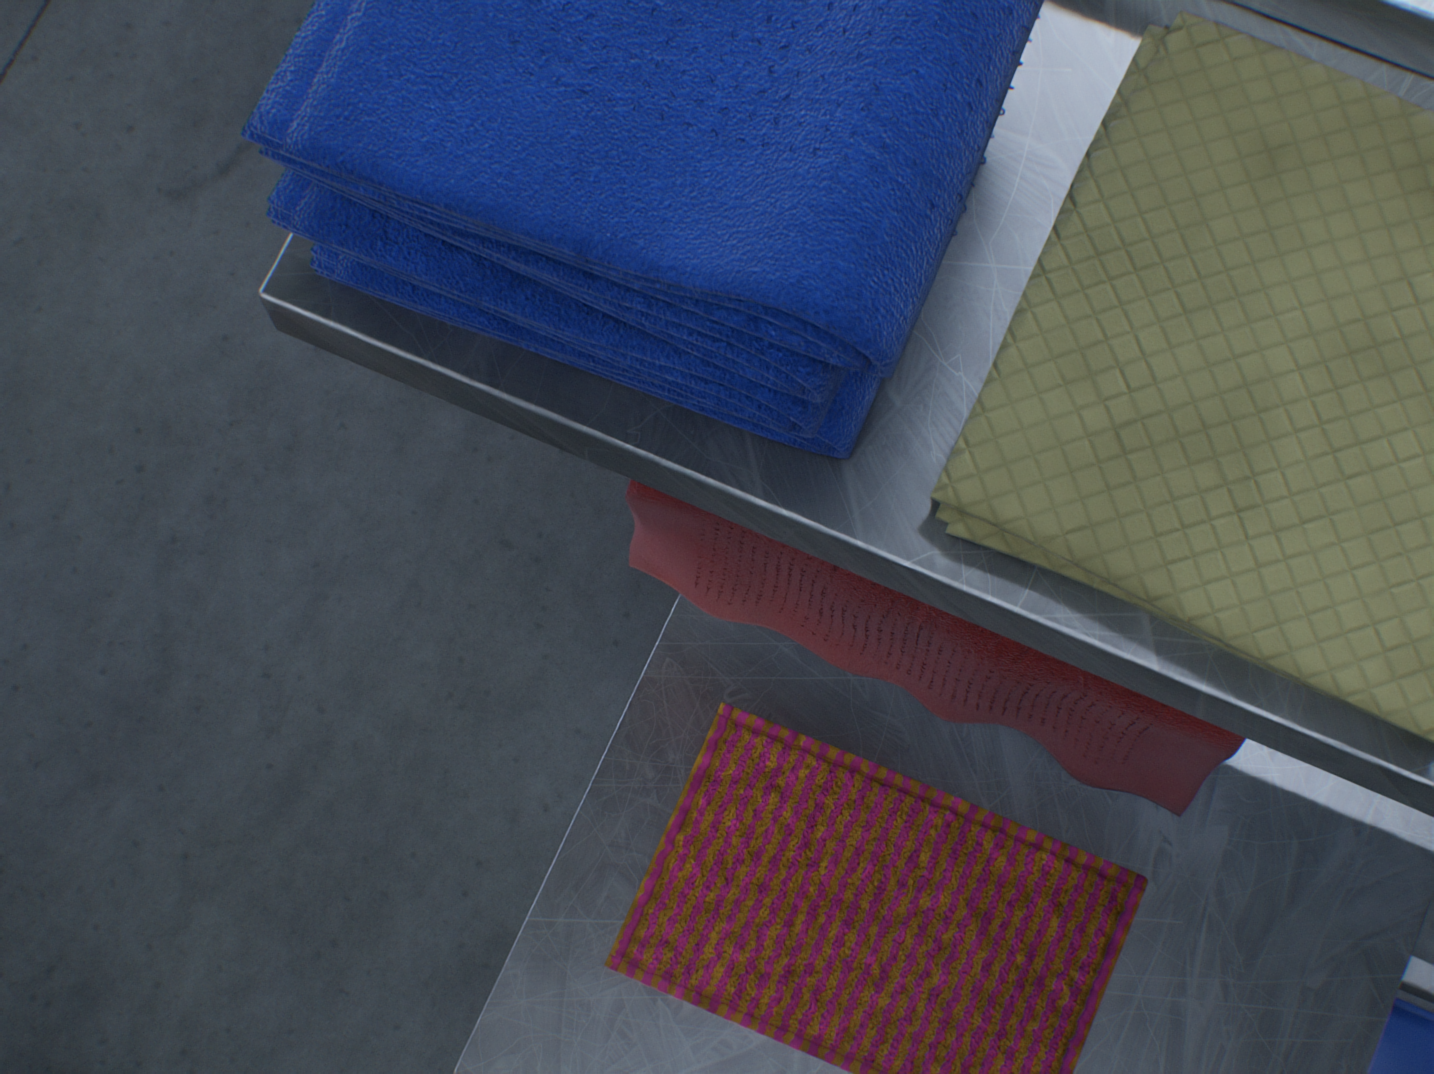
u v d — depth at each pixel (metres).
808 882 1.394
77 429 2.403
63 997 2.234
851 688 1.432
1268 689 0.650
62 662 2.331
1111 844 1.403
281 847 2.275
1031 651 1.162
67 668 2.329
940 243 0.589
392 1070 2.211
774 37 0.607
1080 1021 1.368
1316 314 0.671
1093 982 1.375
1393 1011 1.742
